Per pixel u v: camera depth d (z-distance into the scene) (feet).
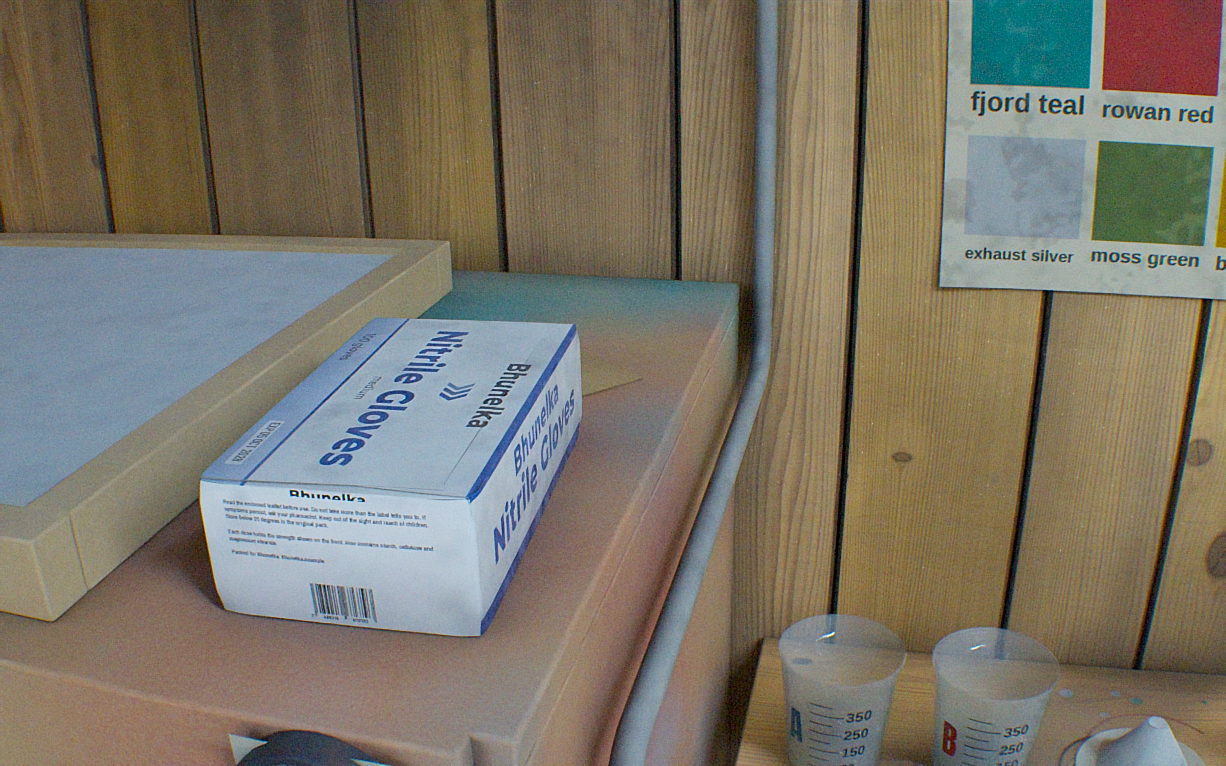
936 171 2.782
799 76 2.781
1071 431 2.946
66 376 2.155
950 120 2.720
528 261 3.147
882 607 3.280
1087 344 2.849
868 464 3.123
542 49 2.912
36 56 3.287
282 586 1.534
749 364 3.103
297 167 3.210
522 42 2.918
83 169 3.396
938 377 2.981
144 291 2.691
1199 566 2.994
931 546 3.169
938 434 3.040
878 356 3.001
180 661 1.465
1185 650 3.098
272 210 3.282
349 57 3.046
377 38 3.011
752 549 3.315
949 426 3.024
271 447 1.586
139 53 3.194
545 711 1.424
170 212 3.370
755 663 3.463
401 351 1.944
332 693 1.403
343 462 1.537
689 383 2.358
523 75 2.951
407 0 2.951
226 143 3.236
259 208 3.290
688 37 2.812
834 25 2.713
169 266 2.900
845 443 3.204
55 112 3.345
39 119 3.369
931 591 3.221
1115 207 2.691
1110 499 2.988
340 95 3.095
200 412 1.914
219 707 1.375
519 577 1.660
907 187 2.816
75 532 1.589
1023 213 2.757
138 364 2.206
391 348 1.960
